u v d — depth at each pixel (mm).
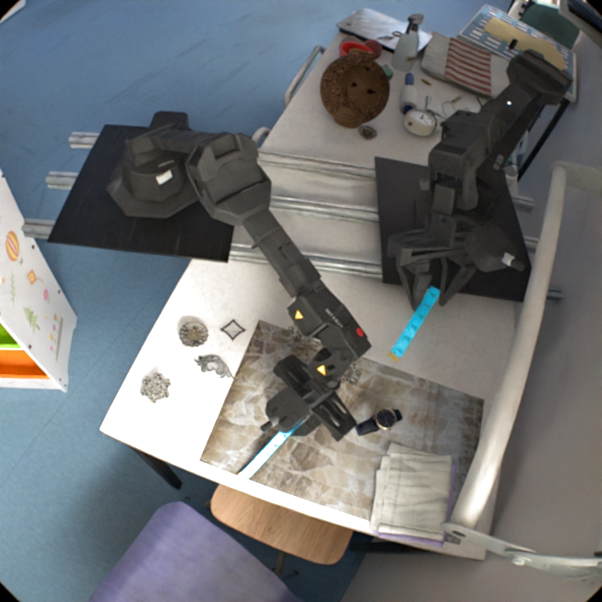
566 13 1251
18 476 1328
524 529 610
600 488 485
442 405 802
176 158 863
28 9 3136
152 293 1793
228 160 604
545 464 671
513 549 377
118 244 833
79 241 823
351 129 1180
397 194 1019
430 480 708
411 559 970
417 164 1090
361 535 1431
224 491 1087
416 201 1005
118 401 716
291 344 821
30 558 1186
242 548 971
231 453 703
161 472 1062
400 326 877
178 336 795
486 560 657
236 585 931
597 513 457
